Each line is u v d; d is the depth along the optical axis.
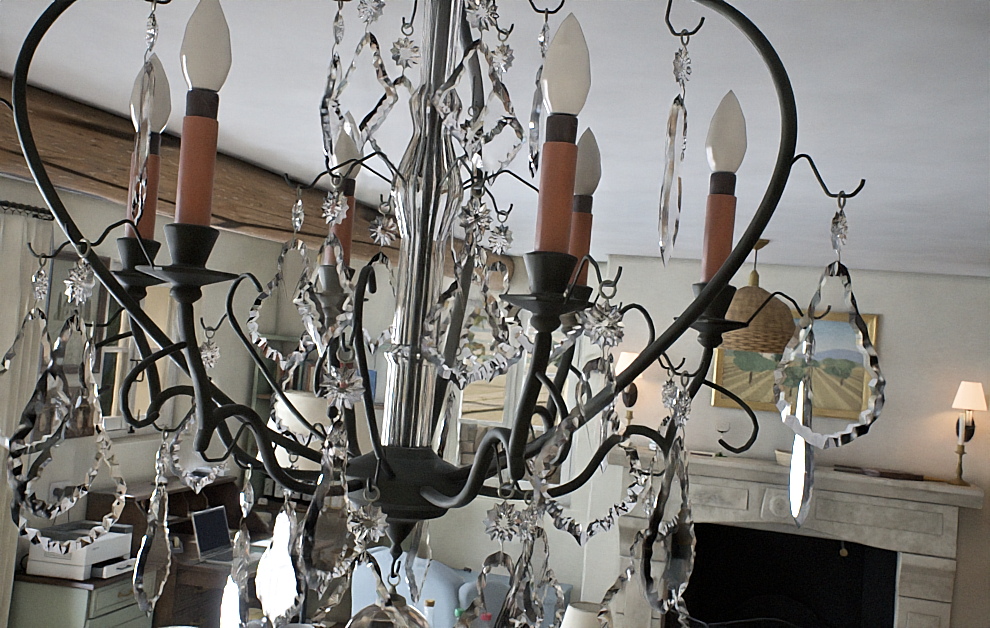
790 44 1.932
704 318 0.994
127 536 5.640
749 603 6.763
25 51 0.916
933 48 1.902
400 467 1.002
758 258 6.102
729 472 6.076
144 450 6.400
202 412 0.861
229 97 2.813
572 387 7.398
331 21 2.021
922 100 2.266
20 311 5.190
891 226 4.285
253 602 6.628
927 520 5.872
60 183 3.107
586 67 0.816
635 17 1.840
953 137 2.598
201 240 0.836
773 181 0.859
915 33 1.825
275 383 1.140
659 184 3.660
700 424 6.432
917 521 5.883
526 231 5.636
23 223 5.129
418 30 2.028
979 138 2.590
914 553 5.893
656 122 2.667
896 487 5.850
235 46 2.276
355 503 1.020
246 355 7.416
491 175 1.044
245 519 6.794
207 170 0.842
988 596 6.051
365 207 5.029
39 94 2.920
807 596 6.710
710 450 6.413
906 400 6.182
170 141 3.465
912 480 5.947
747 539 6.803
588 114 2.637
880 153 2.849
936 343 6.159
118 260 6.052
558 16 1.868
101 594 5.378
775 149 2.896
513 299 0.805
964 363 6.123
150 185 1.067
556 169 0.812
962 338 6.131
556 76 0.810
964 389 5.963
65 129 2.995
